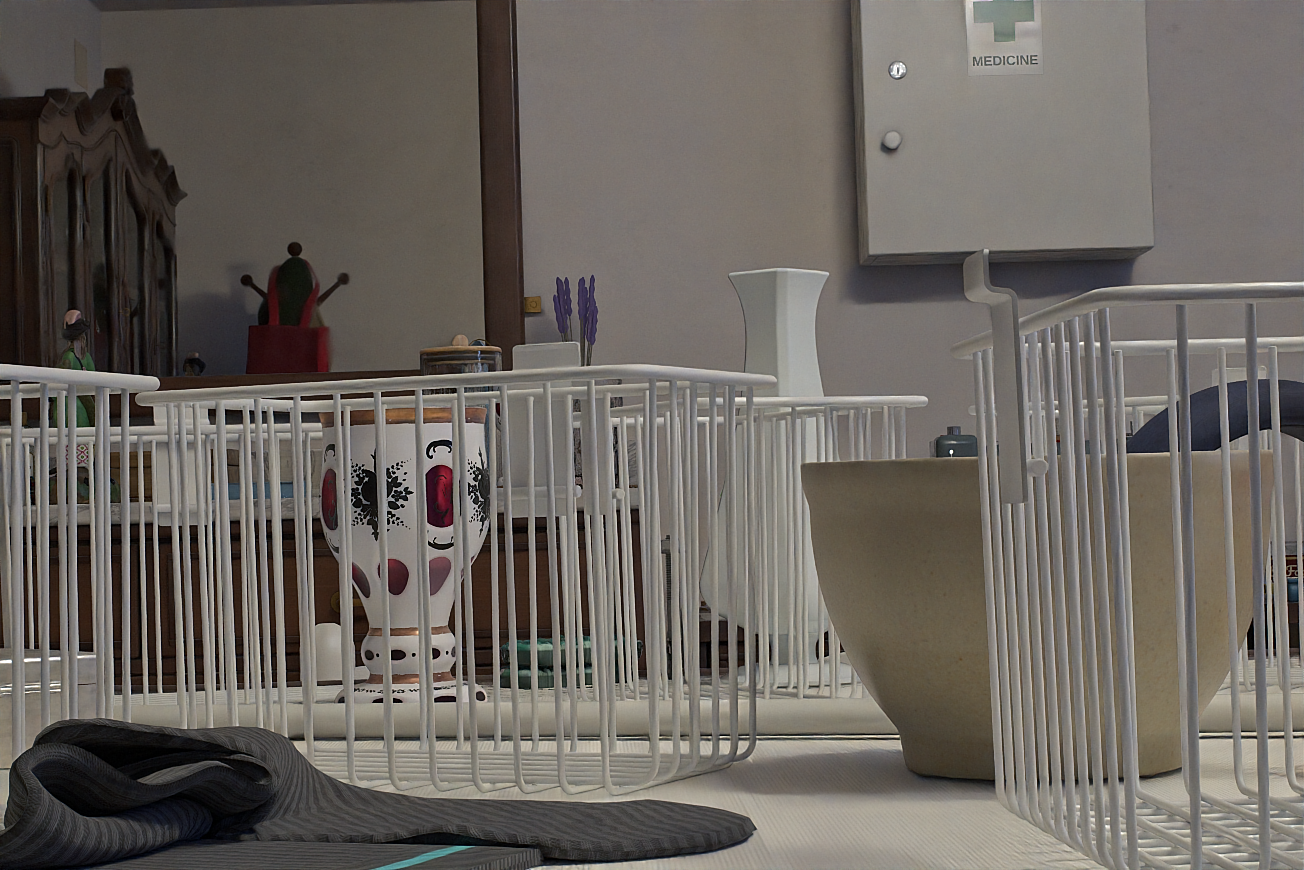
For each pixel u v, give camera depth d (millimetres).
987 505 753
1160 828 673
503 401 846
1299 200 3540
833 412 1203
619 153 3538
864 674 861
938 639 819
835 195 3538
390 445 1100
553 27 3543
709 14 3544
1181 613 769
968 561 807
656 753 836
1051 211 3388
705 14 3544
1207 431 1021
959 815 758
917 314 3534
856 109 3496
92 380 773
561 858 676
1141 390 3532
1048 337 657
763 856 681
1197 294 573
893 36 3394
